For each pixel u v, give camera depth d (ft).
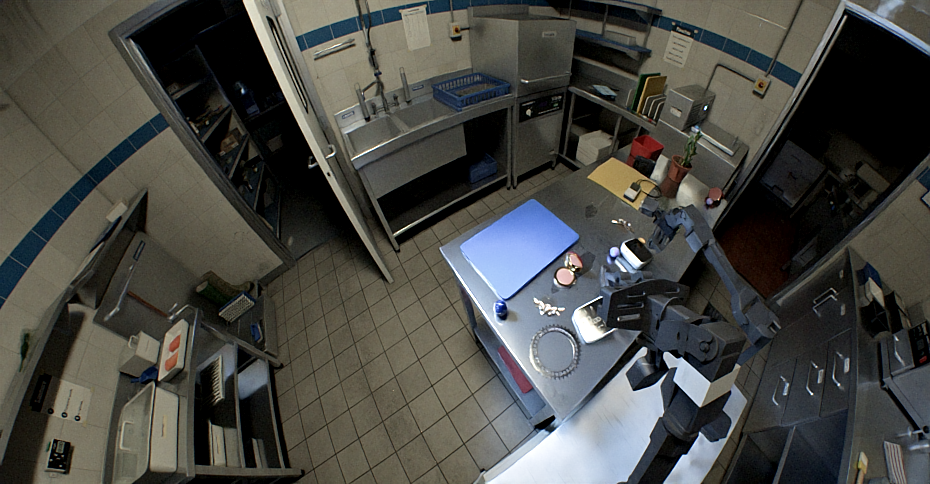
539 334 2.359
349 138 5.206
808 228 5.736
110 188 1.893
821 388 2.299
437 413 4.497
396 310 5.756
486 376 4.931
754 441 3.276
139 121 1.941
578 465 2.078
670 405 0.752
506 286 2.604
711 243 1.672
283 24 3.062
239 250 4.976
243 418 3.459
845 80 4.602
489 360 5.121
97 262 1.331
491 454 4.098
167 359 2.080
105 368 1.379
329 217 7.746
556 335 2.350
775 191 8.176
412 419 4.407
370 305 5.820
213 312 4.488
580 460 2.103
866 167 3.994
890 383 1.448
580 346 2.276
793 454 2.245
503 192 8.178
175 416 1.729
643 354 2.683
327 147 4.590
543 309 2.490
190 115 4.575
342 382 4.722
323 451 3.882
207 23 4.923
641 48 5.239
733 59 3.846
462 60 6.247
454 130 5.470
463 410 4.546
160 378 1.897
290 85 2.427
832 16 1.807
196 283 4.161
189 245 3.823
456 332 5.468
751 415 3.584
